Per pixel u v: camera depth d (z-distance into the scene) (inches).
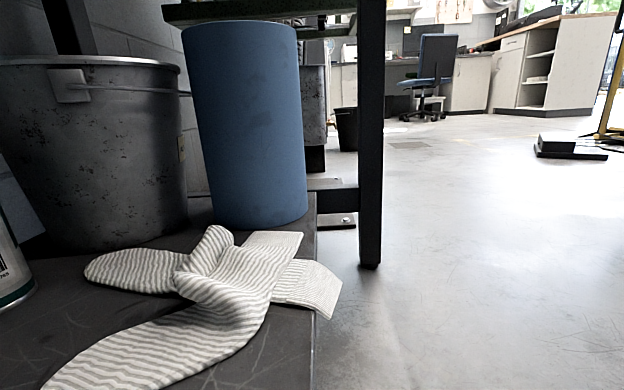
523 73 126.50
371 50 17.53
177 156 15.13
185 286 8.17
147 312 9.39
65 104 10.85
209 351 7.52
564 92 113.09
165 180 14.41
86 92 10.69
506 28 135.87
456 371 14.08
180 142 15.38
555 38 121.81
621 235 25.43
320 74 47.14
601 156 49.63
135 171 13.01
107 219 13.05
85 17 18.25
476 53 142.65
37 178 11.85
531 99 130.00
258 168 13.92
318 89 47.73
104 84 11.29
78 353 7.95
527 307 17.86
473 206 33.69
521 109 129.95
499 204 33.80
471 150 64.42
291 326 8.43
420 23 158.90
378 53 17.58
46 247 14.46
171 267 11.59
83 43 17.99
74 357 7.83
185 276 8.32
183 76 38.97
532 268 21.62
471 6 155.35
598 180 39.83
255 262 10.76
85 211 12.62
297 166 15.22
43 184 11.95
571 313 17.18
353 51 146.34
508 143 69.73
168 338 8.03
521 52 125.50
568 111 115.42
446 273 21.67
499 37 138.88
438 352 15.16
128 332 8.34
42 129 10.90
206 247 11.06
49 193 12.13
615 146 59.58
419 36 153.14
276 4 25.57
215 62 12.36
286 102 13.79
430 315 17.70
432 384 13.53
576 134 76.09
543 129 88.01
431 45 119.35
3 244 9.81
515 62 129.58
